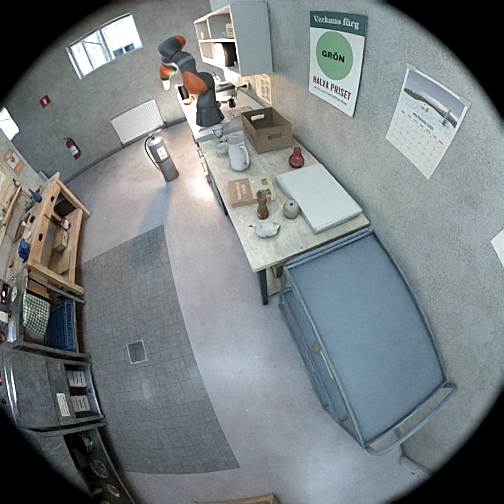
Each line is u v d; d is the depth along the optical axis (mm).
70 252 1872
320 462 972
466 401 351
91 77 1769
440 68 201
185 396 1361
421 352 574
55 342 1344
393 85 410
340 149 907
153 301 1766
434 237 548
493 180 231
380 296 714
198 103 1260
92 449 874
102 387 1394
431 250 580
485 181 262
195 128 1430
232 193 1043
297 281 790
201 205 2214
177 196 2332
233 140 1068
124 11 999
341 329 683
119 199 2494
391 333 640
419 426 357
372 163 738
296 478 919
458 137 294
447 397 375
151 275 1891
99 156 3119
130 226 2222
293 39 668
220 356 1499
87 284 1932
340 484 803
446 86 228
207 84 1115
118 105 2485
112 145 3083
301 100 982
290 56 795
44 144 2174
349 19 322
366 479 766
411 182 573
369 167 769
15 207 1356
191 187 2372
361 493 679
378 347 627
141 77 2243
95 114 2386
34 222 1328
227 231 2017
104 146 3008
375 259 787
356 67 491
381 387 552
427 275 630
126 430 1193
